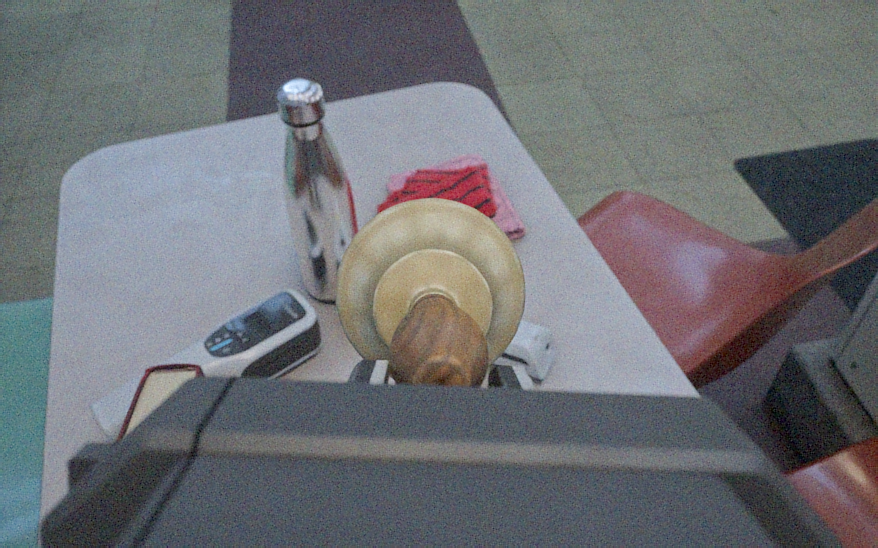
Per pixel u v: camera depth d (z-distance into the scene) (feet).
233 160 3.296
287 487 0.306
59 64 8.719
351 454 0.333
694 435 0.360
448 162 3.187
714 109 7.839
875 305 4.148
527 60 8.633
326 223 2.366
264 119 3.527
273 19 9.469
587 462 0.337
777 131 7.534
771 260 4.012
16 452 3.378
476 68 8.518
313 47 8.928
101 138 7.615
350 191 2.394
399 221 0.988
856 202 6.689
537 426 0.361
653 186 6.923
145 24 9.419
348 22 9.381
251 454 0.332
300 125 2.138
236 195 3.118
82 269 2.811
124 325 2.606
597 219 4.343
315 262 2.492
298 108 2.099
